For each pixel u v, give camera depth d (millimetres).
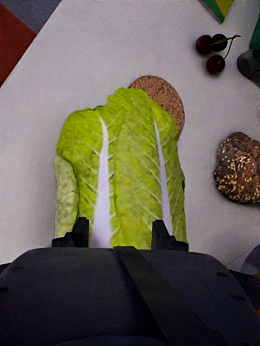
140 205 277
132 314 96
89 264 133
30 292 110
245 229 519
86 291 109
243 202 507
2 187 348
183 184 357
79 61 418
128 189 277
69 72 408
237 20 593
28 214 357
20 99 372
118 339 64
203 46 508
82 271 125
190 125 496
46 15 1221
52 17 409
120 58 451
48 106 388
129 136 290
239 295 118
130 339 65
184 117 484
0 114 359
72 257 142
